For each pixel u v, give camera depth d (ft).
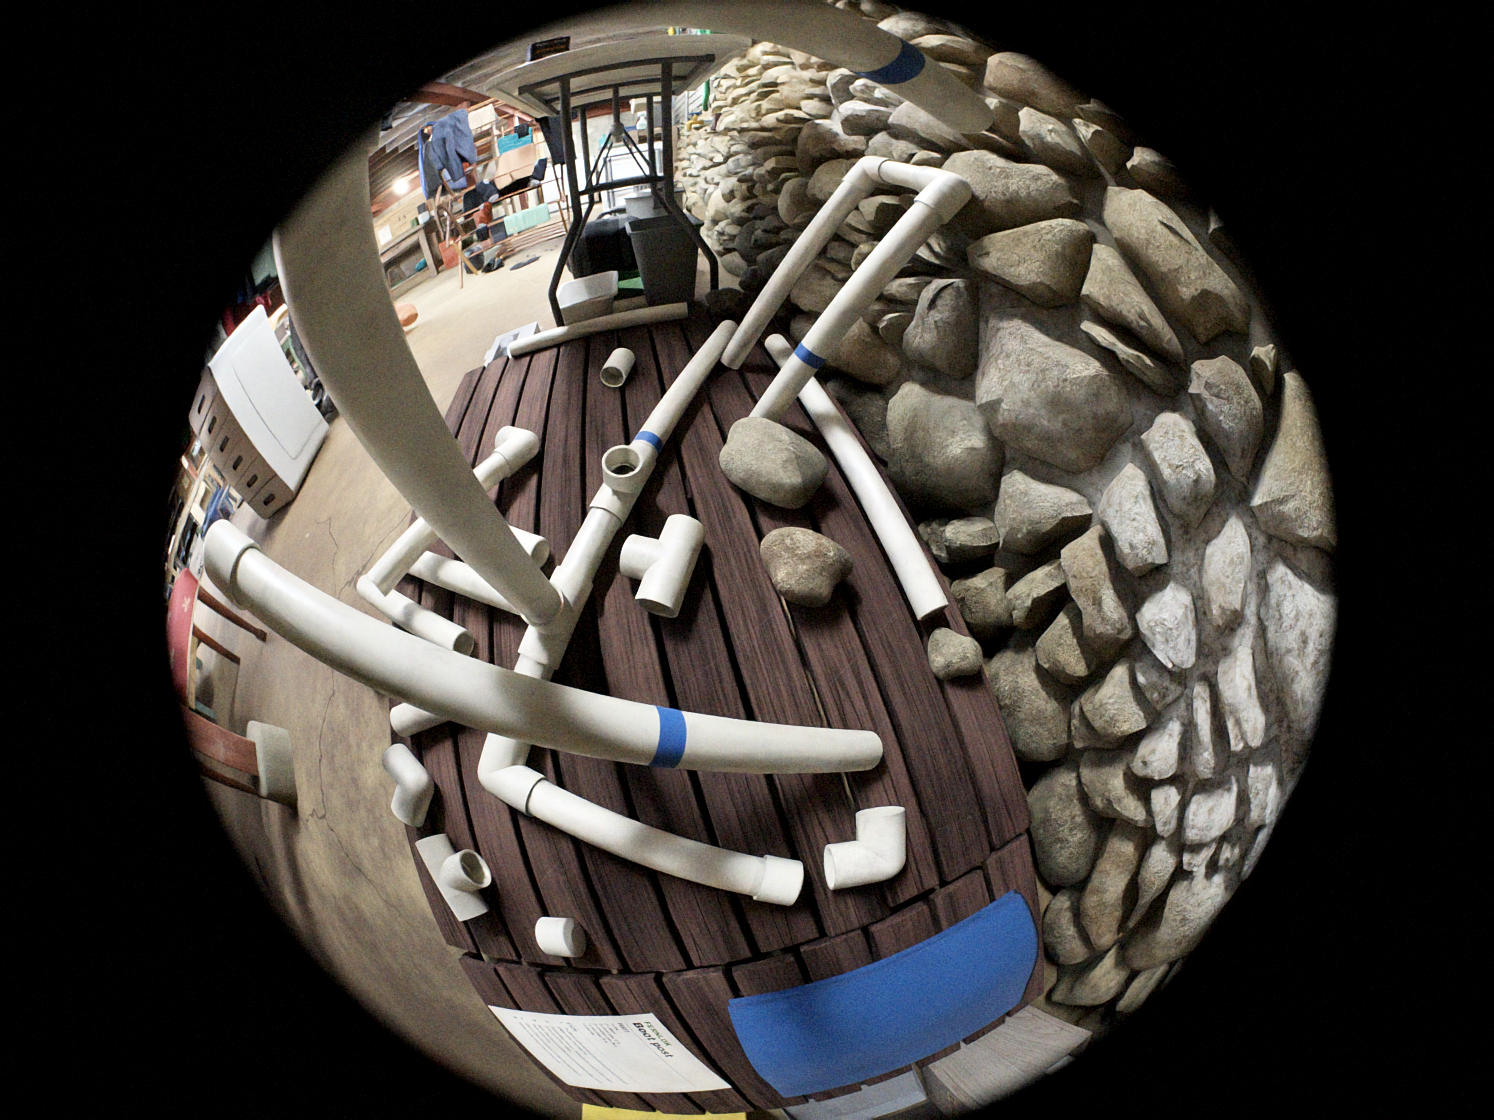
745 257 3.143
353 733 1.172
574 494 1.609
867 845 0.898
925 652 1.382
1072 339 0.826
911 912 0.855
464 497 0.514
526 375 2.167
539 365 2.171
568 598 1.220
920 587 1.319
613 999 0.615
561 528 1.522
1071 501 1.001
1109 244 0.429
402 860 0.894
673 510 1.578
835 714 1.217
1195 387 0.353
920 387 1.632
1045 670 1.216
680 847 0.889
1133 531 0.703
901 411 1.732
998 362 1.068
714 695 1.237
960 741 1.200
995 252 0.818
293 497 1.986
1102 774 0.819
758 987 0.706
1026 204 0.581
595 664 1.269
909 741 1.170
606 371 1.971
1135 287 0.397
